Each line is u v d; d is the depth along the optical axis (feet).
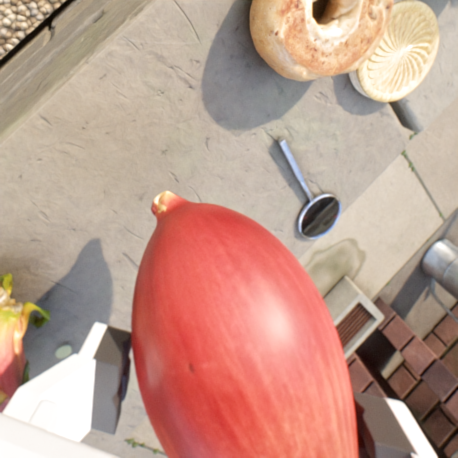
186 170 0.616
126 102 0.547
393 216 3.976
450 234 4.467
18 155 0.512
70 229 0.570
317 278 3.808
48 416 0.254
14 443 0.213
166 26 0.537
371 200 3.775
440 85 0.778
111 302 0.635
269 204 0.702
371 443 0.258
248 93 0.618
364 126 0.736
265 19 0.502
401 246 4.178
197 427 0.250
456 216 4.407
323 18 0.585
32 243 0.554
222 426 0.243
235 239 0.337
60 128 0.522
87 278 0.605
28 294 0.575
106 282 0.620
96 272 0.608
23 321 0.518
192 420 0.253
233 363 0.257
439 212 4.271
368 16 0.544
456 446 4.099
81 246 0.585
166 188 0.612
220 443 0.241
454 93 0.802
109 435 0.719
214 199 0.653
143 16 0.523
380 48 0.655
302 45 0.513
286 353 0.260
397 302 4.461
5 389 0.441
